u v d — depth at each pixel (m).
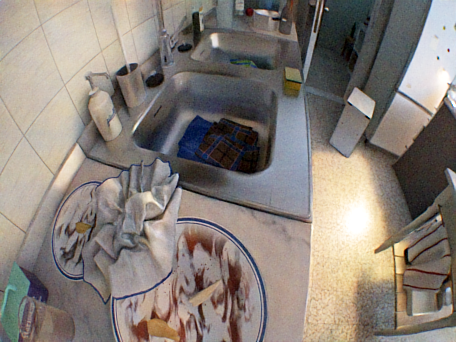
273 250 0.301
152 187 0.329
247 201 0.344
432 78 0.793
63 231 0.290
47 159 0.300
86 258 0.257
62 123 0.328
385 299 0.889
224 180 0.374
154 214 0.303
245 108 0.666
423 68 0.802
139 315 0.233
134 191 0.332
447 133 0.784
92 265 0.255
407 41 0.840
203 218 0.309
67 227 0.299
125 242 0.256
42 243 0.276
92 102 0.351
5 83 0.147
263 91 0.592
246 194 0.357
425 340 0.590
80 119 0.385
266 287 0.269
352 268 1.051
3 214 0.180
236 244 0.287
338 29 2.793
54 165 0.324
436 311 0.522
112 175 0.379
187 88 0.661
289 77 0.545
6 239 0.184
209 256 0.289
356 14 2.397
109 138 0.428
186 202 0.348
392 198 1.330
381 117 1.348
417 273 0.537
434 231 0.513
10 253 0.192
